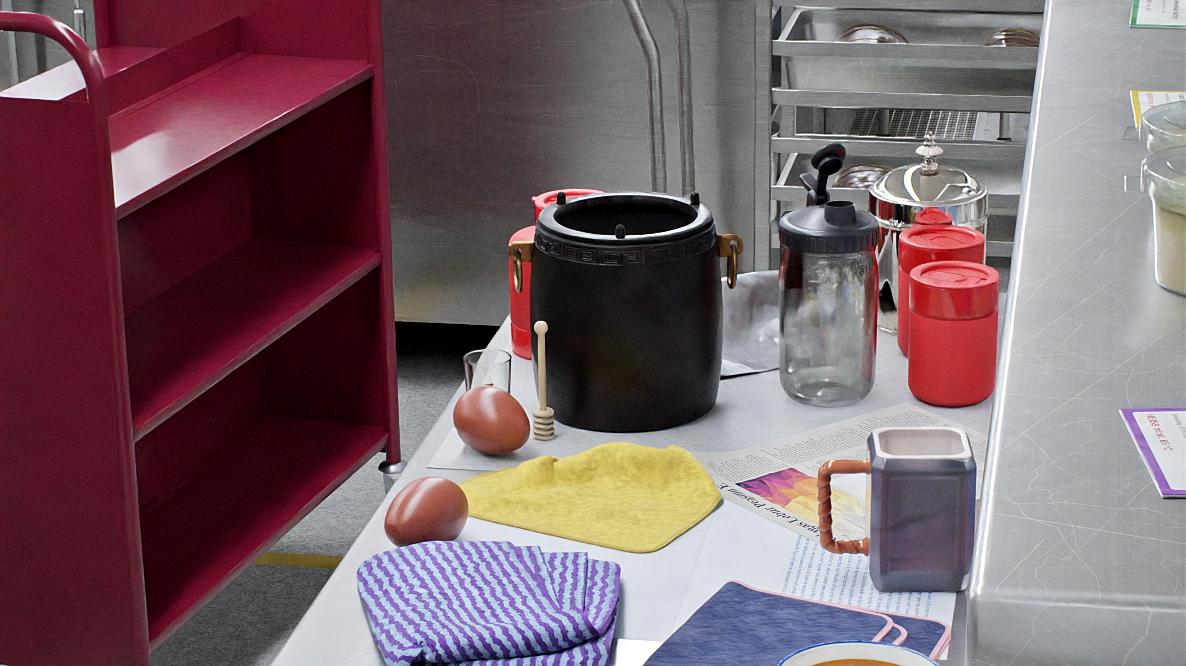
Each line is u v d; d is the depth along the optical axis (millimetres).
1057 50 1849
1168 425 1156
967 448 2080
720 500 2290
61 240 3461
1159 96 1712
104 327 3481
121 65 4236
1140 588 1001
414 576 2079
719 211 4933
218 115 3916
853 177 4443
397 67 4959
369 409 4436
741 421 2468
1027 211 1477
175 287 4151
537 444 2421
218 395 4342
